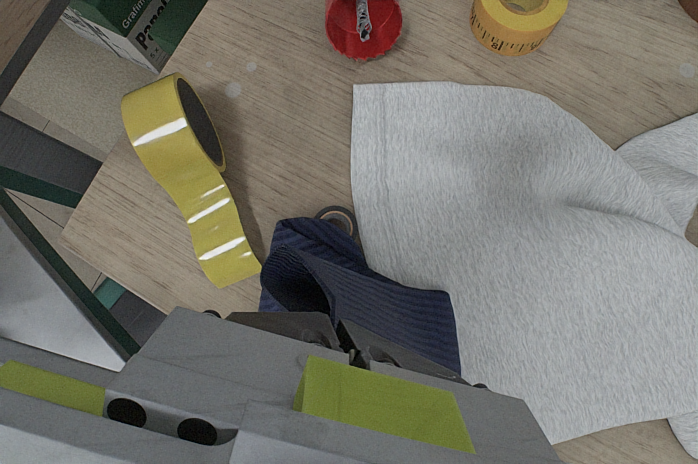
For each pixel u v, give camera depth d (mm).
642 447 262
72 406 67
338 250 286
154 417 63
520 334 274
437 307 268
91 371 77
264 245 302
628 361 257
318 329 122
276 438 51
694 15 299
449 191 286
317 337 116
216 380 71
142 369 68
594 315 264
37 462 53
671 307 246
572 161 257
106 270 308
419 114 302
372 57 300
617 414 260
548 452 82
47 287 403
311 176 306
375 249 290
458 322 279
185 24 722
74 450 52
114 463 53
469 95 301
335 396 63
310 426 55
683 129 286
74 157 389
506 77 307
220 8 334
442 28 316
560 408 264
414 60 314
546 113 280
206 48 329
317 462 52
